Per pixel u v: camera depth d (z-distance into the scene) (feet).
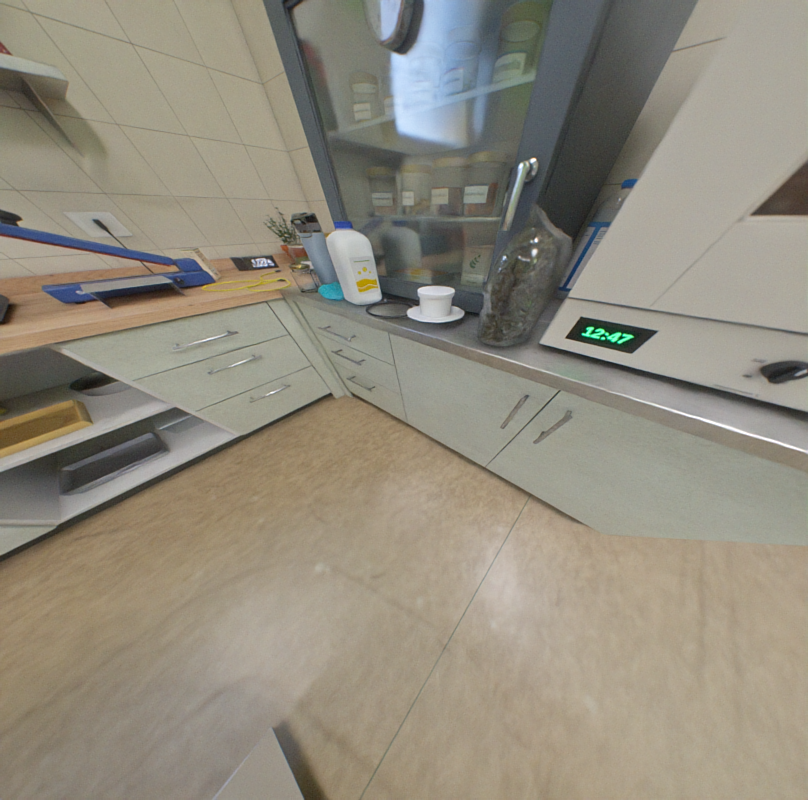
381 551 2.607
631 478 1.548
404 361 2.238
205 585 2.367
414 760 1.606
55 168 2.212
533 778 1.555
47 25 1.858
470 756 1.618
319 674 1.907
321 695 1.824
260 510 2.970
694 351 0.983
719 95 0.566
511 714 1.754
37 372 2.827
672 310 0.917
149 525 2.826
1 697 1.816
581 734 1.686
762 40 0.499
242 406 3.295
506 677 1.895
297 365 3.552
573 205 1.481
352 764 1.594
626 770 1.577
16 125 1.990
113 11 1.994
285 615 2.189
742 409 0.995
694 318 0.909
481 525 2.826
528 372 1.317
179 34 2.251
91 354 1.959
